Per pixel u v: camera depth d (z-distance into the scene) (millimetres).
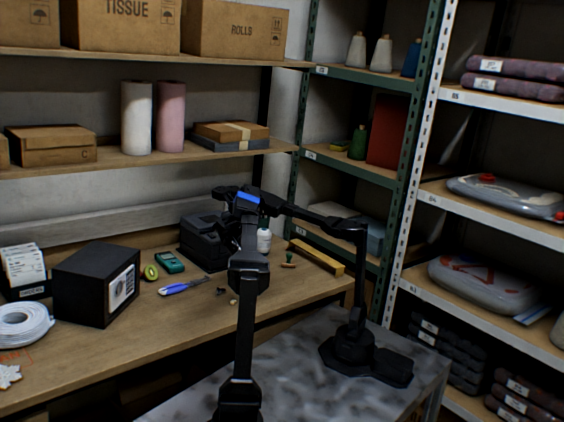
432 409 1764
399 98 2136
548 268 2128
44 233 1792
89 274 1529
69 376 1362
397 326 2498
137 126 1747
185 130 2084
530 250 2172
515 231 1742
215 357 2403
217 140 1941
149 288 1827
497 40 2105
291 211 1610
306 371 1585
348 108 2680
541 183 2100
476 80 1832
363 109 2709
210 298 1808
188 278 1926
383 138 2213
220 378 1511
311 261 2180
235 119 2230
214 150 1937
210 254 1962
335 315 1910
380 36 2573
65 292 1555
